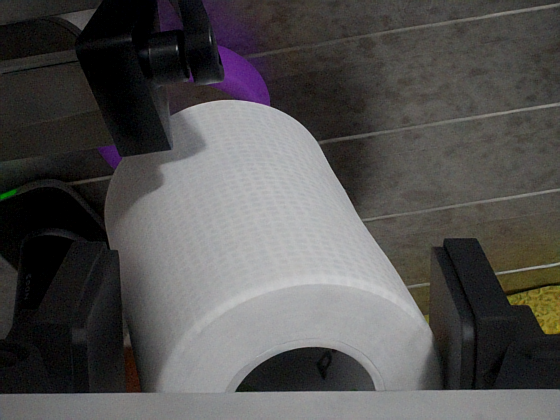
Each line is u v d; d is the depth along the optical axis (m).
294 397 0.133
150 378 0.185
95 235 0.468
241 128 0.230
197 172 0.215
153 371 0.184
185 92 0.425
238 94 0.405
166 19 0.402
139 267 0.206
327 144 0.446
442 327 0.192
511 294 0.517
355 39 0.410
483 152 0.453
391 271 0.194
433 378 0.189
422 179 0.463
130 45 0.187
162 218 0.209
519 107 0.437
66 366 0.170
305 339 0.182
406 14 0.404
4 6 0.394
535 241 0.492
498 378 0.155
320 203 0.204
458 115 0.439
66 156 0.448
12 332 0.187
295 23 0.405
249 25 0.405
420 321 0.185
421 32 0.408
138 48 0.191
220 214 0.200
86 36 0.190
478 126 0.441
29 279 0.449
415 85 0.427
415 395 0.134
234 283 0.180
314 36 0.410
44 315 0.171
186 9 0.200
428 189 0.467
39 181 0.450
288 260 0.183
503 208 0.475
